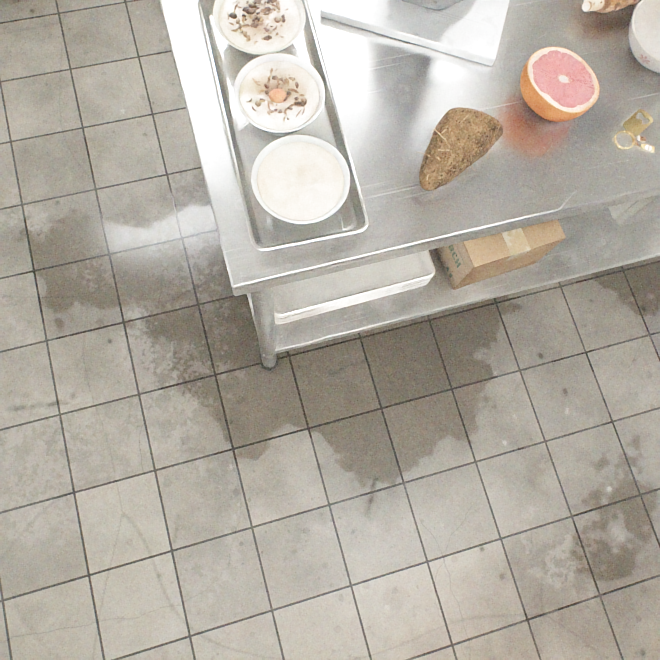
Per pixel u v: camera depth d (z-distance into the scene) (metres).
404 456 1.563
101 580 1.438
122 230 1.655
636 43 0.865
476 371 1.633
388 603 1.473
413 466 1.558
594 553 1.539
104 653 1.400
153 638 1.416
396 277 1.398
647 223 1.557
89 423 1.524
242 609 1.445
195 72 0.861
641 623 1.506
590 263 1.517
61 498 1.475
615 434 1.619
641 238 1.545
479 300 1.481
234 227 0.808
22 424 1.511
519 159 0.866
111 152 1.709
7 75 1.743
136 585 1.441
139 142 1.723
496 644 1.469
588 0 0.899
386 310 1.446
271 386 1.581
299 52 0.881
